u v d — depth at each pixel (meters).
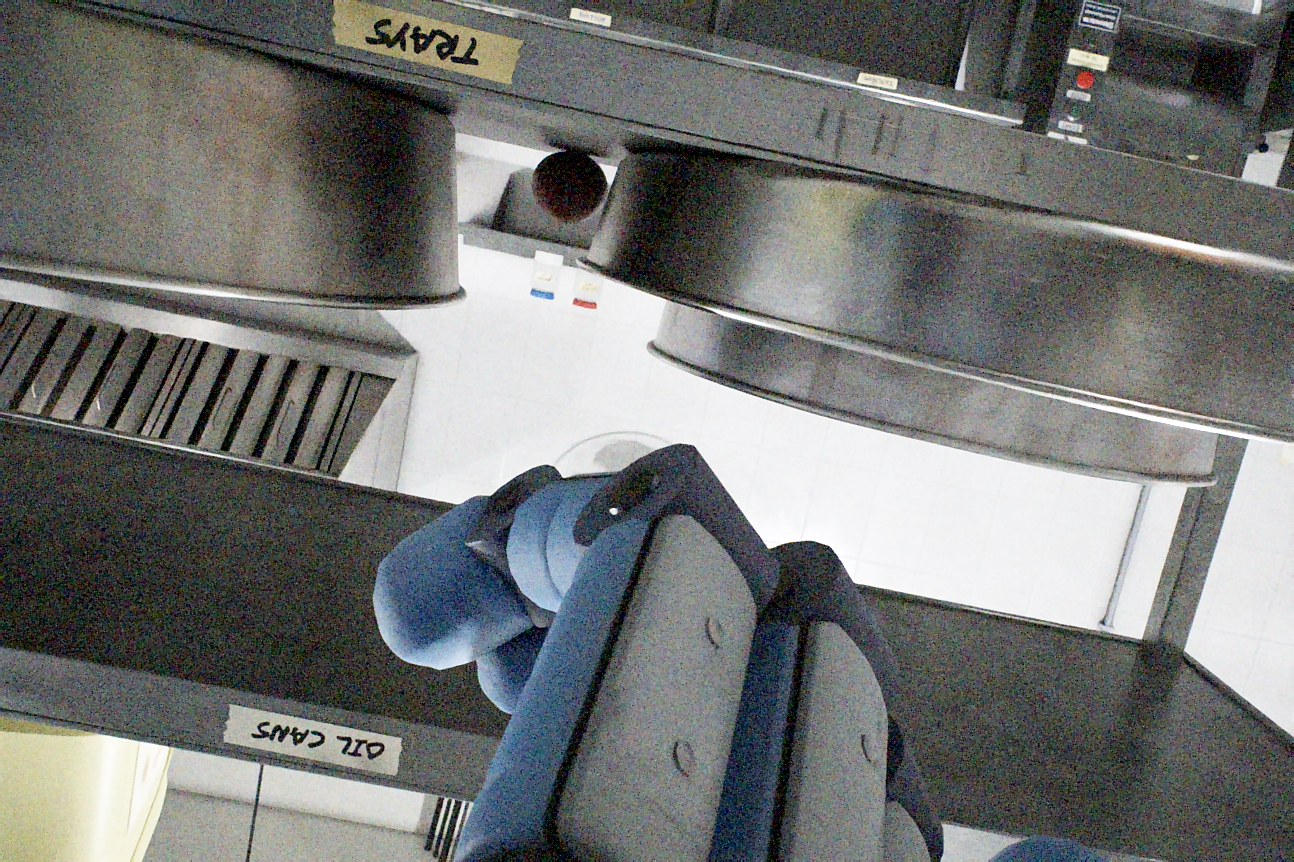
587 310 3.379
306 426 3.122
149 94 0.477
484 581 0.105
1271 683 3.640
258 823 3.551
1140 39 3.018
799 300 0.483
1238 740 0.807
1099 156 0.523
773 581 0.088
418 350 3.392
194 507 0.829
